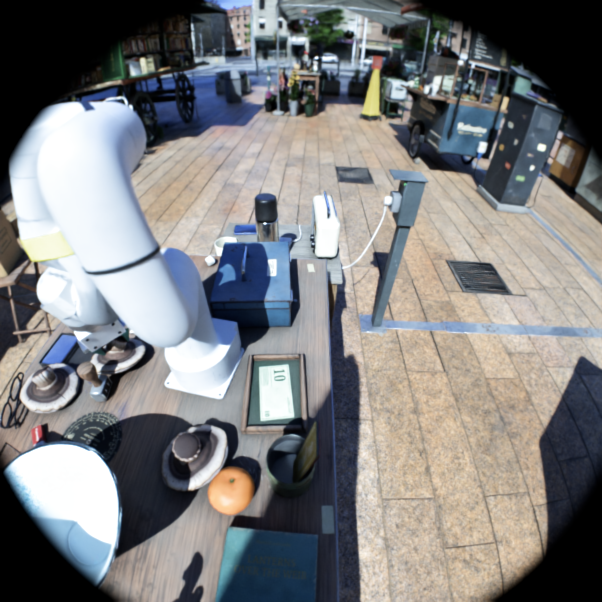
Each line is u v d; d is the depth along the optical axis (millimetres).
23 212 288
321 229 1025
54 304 372
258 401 560
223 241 1050
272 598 335
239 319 676
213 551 390
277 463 484
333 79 9221
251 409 548
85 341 474
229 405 559
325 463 489
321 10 7154
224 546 379
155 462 476
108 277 273
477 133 3295
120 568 359
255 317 675
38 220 298
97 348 512
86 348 515
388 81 6241
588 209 3348
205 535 404
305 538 389
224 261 741
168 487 449
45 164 198
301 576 355
